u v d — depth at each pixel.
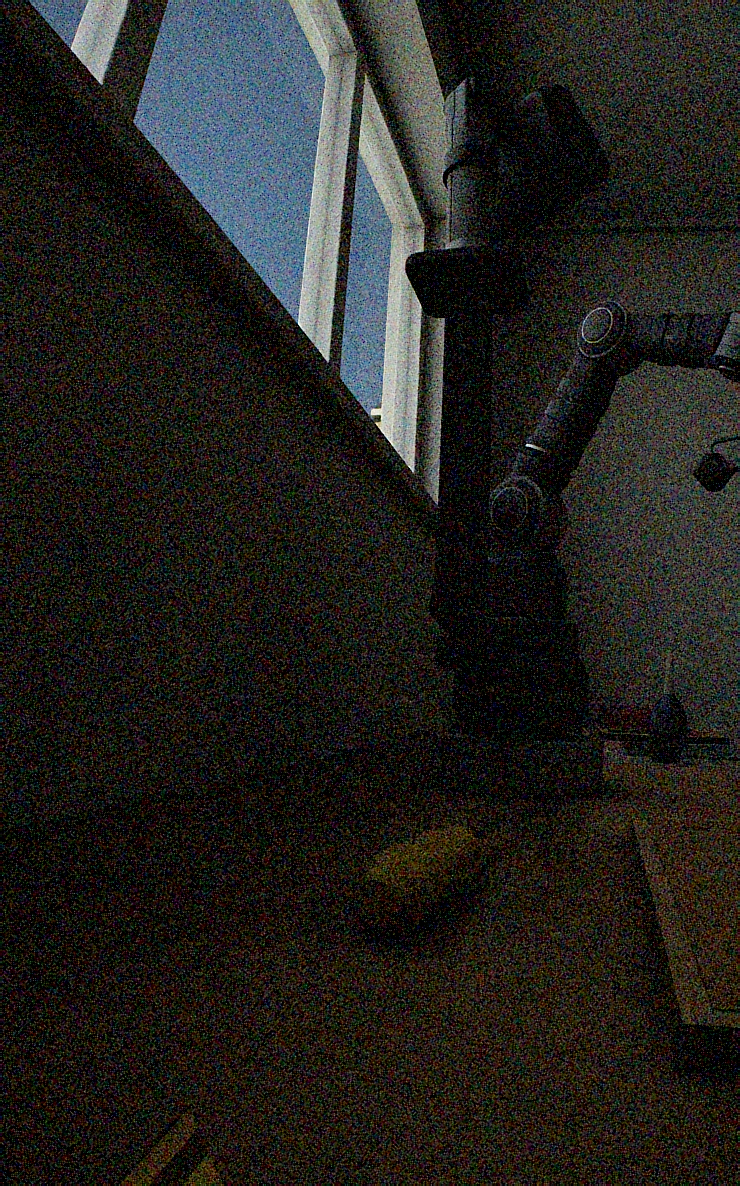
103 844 0.319
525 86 1.772
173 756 0.483
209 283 0.499
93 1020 0.151
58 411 0.359
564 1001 0.183
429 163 1.661
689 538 2.140
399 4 1.165
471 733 0.629
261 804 0.469
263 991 0.182
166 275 0.451
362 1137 0.117
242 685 0.587
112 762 0.414
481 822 0.454
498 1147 0.114
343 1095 0.132
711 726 2.044
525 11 1.500
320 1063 0.145
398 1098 0.132
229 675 0.564
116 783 0.417
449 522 0.334
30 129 0.310
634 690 2.136
